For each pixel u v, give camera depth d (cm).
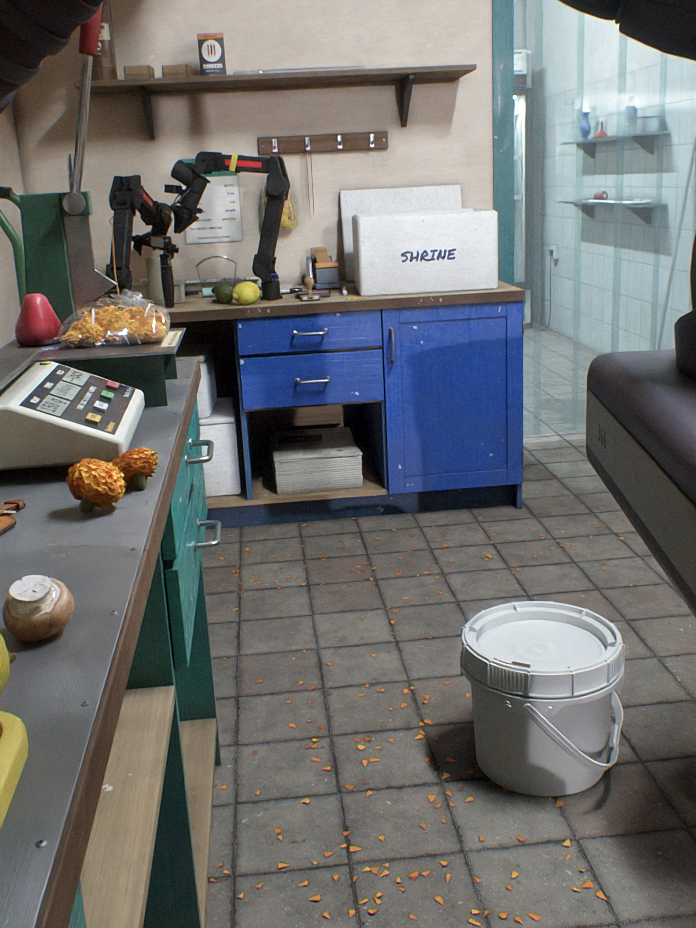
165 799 126.8
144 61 342.0
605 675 173.9
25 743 47.6
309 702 216.7
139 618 75.8
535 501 341.0
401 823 174.9
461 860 164.6
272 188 306.2
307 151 353.9
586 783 181.0
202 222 357.9
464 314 312.4
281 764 194.5
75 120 344.9
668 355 60.5
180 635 122.1
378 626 252.2
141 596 77.8
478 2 347.5
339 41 346.5
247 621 259.1
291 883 161.3
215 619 261.3
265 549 308.9
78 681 61.5
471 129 359.0
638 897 154.2
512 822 173.5
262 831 174.7
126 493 99.3
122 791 101.3
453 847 167.9
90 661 64.0
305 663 234.8
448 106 356.0
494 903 154.5
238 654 241.1
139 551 83.1
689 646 233.2
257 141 352.8
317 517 333.3
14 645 66.9
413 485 326.3
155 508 94.6
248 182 356.3
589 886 156.7
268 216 310.6
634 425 50.6
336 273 340.2
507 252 371.8
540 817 174.5
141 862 90.5
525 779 179.7
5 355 121.6
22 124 343.5
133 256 359.3
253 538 319.7
